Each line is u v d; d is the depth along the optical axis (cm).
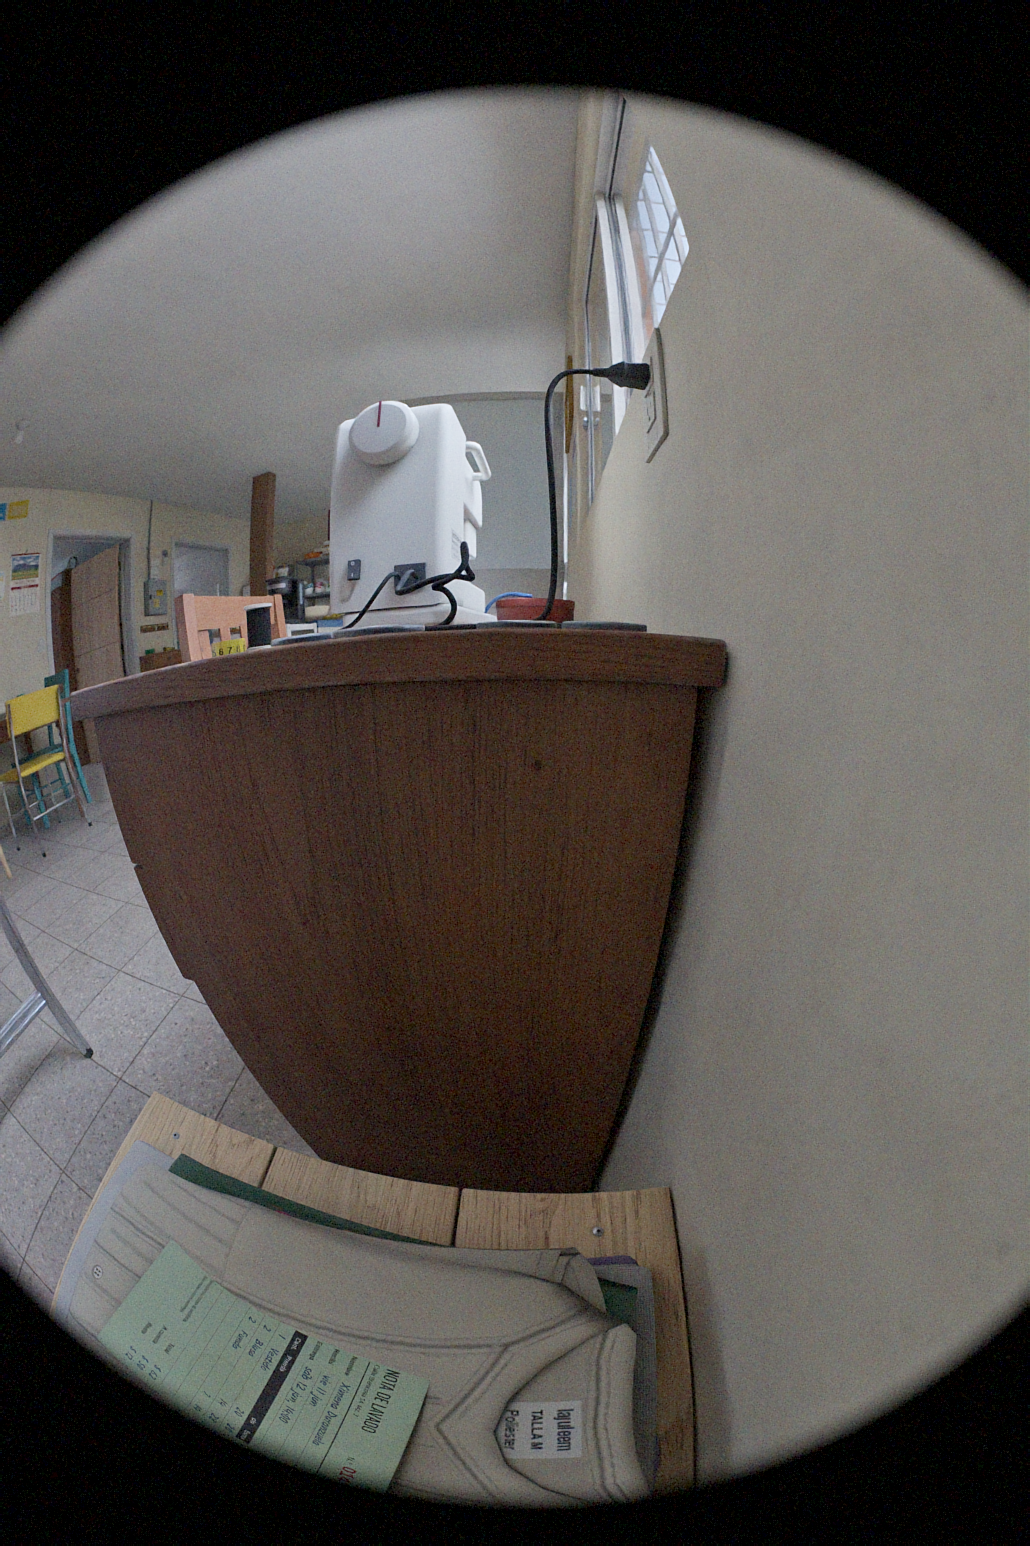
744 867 17.9
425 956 27.8
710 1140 16.7
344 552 38.8
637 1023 29.8
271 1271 8.8
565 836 24.1
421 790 23.3
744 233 5.3
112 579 226.5
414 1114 37.0
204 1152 17.9
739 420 13.7
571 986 28.4
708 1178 15.6
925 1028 6.3
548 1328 8.6
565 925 26.3
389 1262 11.2
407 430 31.7
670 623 29.4
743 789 18.3
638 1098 32.6
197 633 73.2
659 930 26.3
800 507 11.2
